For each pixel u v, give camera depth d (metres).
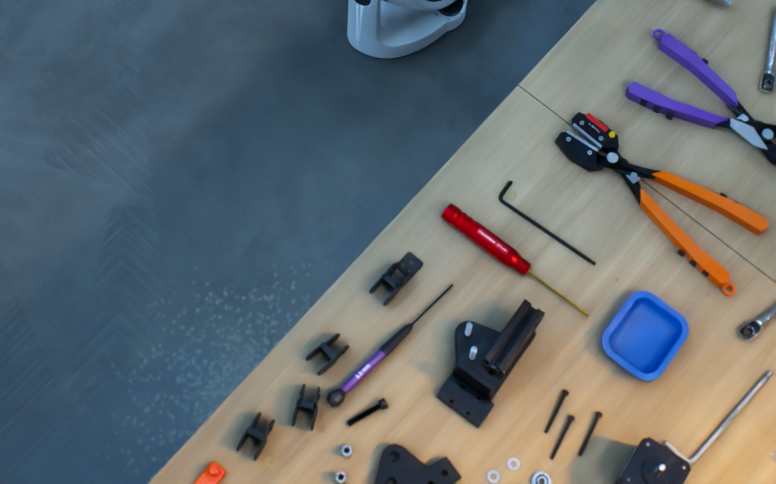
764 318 1.129
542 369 1.113
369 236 1.957
